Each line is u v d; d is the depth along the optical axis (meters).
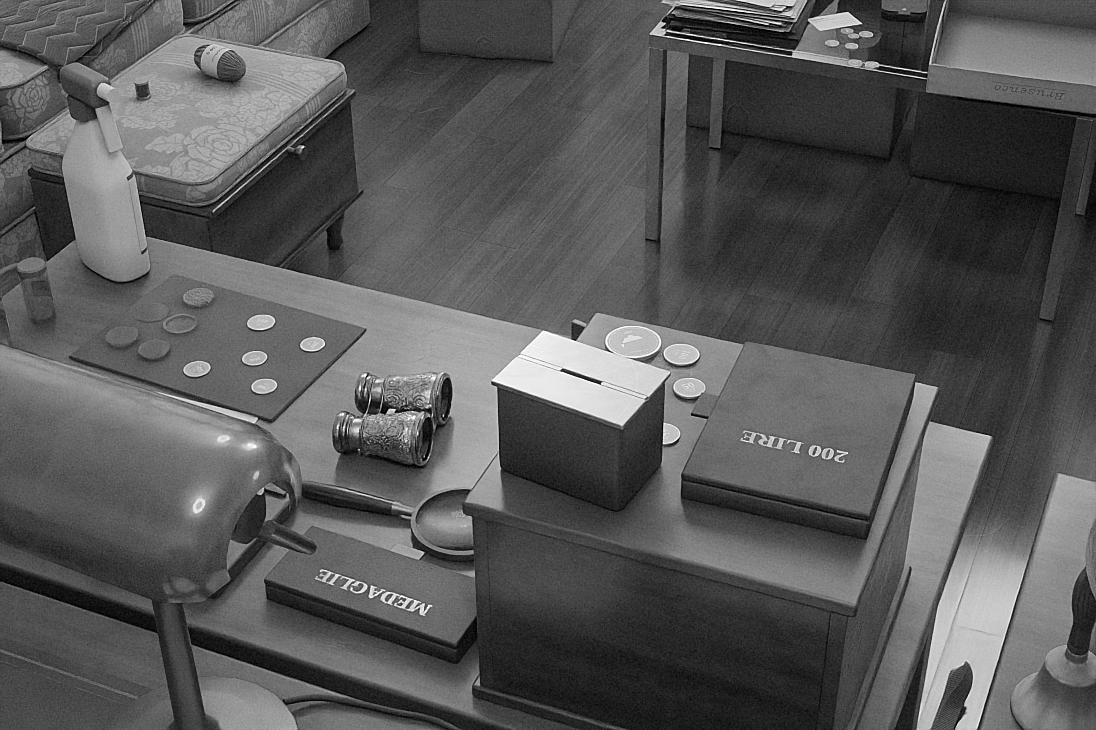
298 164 2.958
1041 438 2.737
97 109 1.659
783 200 3.374
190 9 3.386
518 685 1.262
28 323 1.709
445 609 1.331
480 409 1.583
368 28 4.071
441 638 1.305
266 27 3.651
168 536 0.906
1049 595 1.456
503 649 1.246
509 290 3.113
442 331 1.689
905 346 2.954
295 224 2.997
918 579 1.387
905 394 1.231
